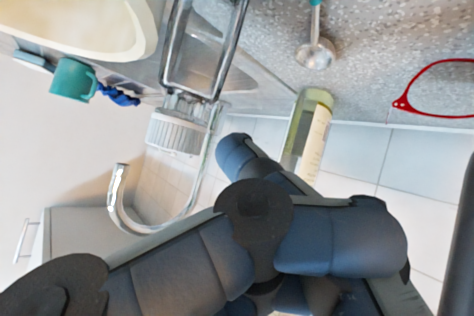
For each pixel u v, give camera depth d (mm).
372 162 337
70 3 59
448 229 263
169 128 103
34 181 790
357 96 259
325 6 135
